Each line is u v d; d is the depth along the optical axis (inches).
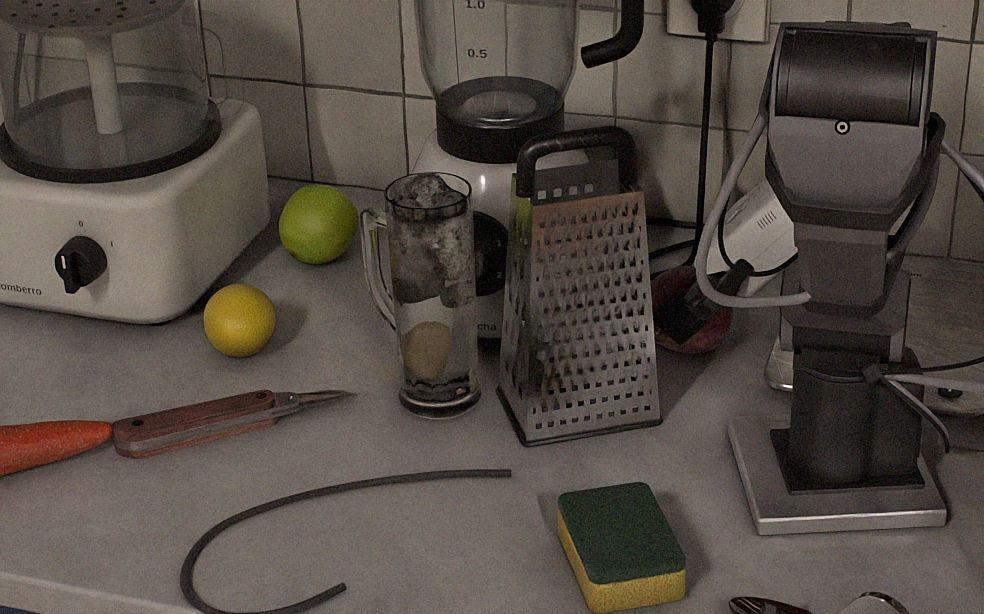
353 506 50.46
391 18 64.42
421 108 65.79
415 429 53.77
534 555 48.33
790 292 46.48
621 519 47.51
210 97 63.48
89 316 59.32
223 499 50.91
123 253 57.49
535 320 51.16
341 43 65.53
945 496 50.19
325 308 60.24
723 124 62.39
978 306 57.87
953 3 57.90
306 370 56.84
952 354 55.36
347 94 66.47
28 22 56.71
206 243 59.86
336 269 62.60
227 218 61.15
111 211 56.83
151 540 49.32
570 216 50.08
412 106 65.86
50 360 57.75
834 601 46.36
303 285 61.66
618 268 51.16
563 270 50.73
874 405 48.74
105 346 58.43
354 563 48.22
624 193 50.22
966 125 59.70
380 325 59.17
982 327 56.73
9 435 51.57
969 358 55.14
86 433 52.35
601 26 62.06
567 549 47.94
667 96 62.54
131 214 56.78
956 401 53.07
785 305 44.42
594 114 63.74
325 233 61.48
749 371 56.14
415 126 66.23
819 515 48.64
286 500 50.49
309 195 61.84
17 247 58.71
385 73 65.56
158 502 50.86
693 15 60.24
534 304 50.94
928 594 46.51
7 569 48.36
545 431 52.78
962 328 56.70
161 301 58.47
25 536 49.62
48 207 57.52
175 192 57.50
